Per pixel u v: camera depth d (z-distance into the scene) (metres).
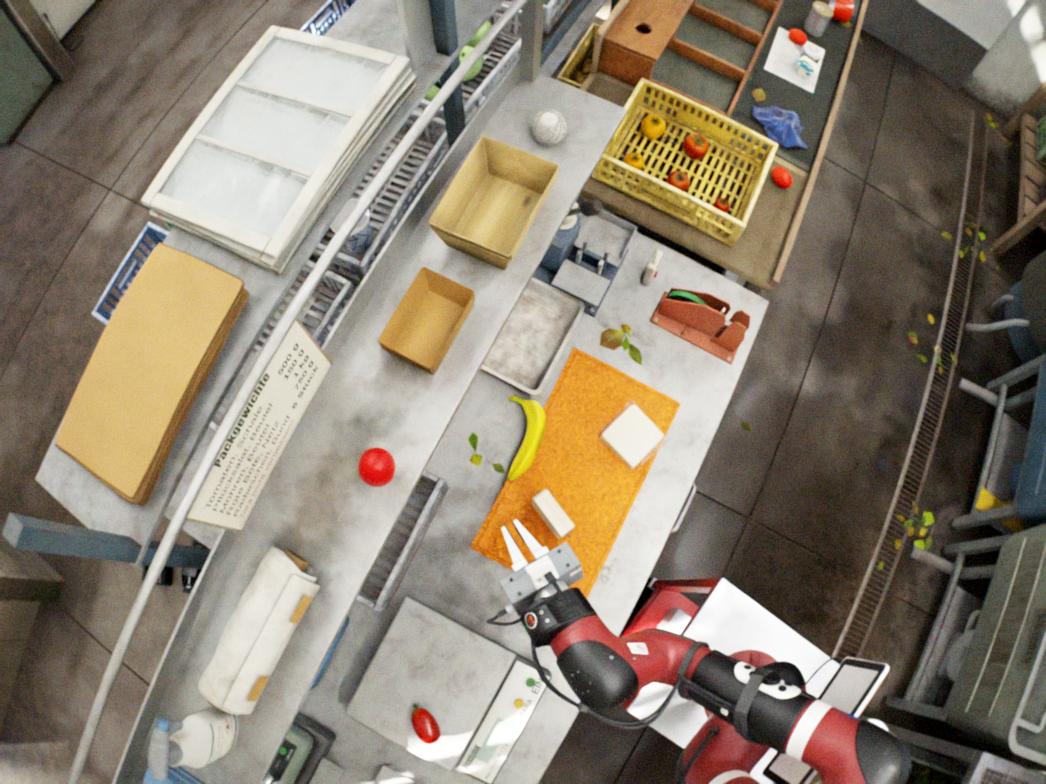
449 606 1.451
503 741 1.325
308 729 1.303
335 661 1.415
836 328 2.558
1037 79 2.486
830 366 2.520
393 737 1.302
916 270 2.636
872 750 0.709
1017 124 2.721
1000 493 2.232
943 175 2.774
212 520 0.902
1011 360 2.553
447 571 1.468
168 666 0.949
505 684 1.355
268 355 0.837
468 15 1.099
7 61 2.384
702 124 1.684
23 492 2.340
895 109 2.858
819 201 2.697
